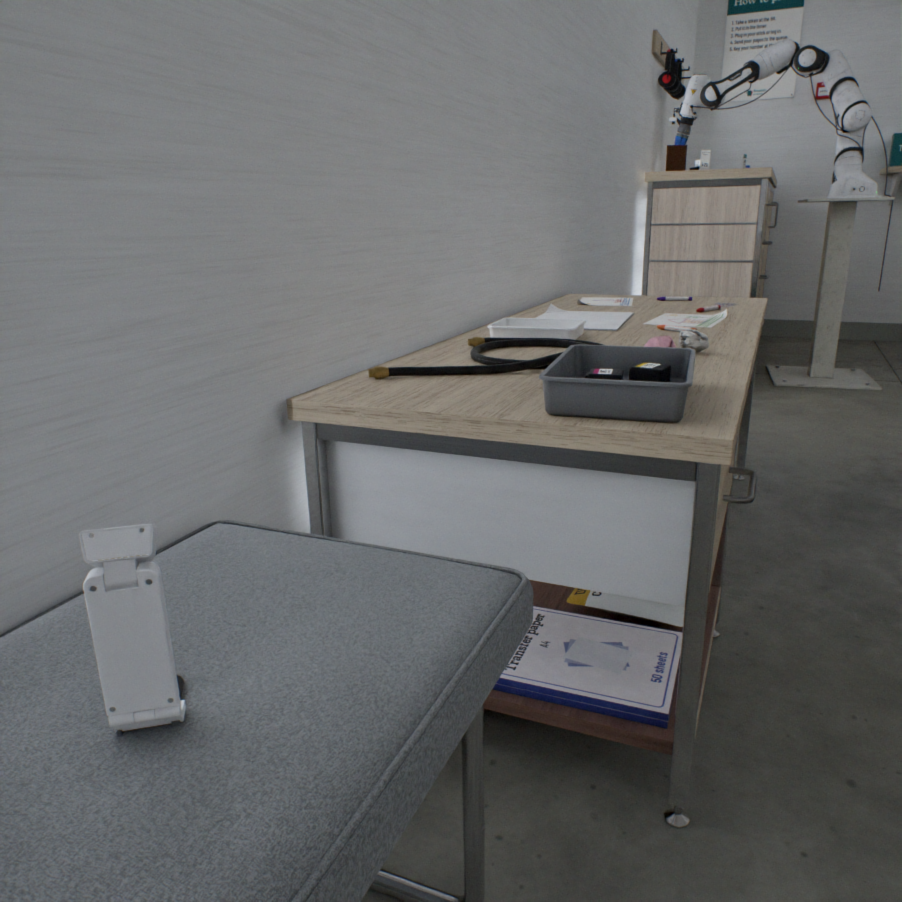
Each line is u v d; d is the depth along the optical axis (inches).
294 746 19.43
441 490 39.66
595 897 34.75
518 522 38.37
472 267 64.63
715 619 50.52
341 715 20.75
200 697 21.86
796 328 187.86
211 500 36.74
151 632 19.19
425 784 20.95
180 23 31.79
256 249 37.91
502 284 72.07
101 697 21.86
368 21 45.33
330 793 18.18
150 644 19.27
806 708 47.69
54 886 15.48
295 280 41.23
